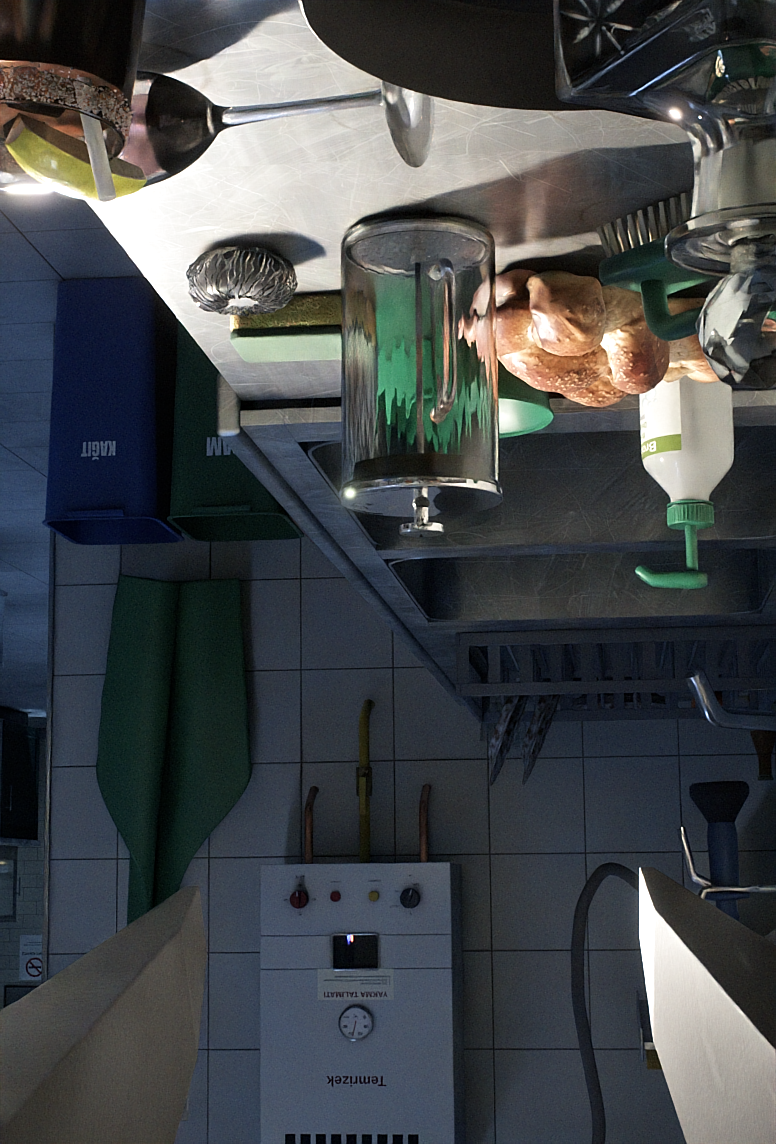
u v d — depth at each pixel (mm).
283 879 3950
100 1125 189
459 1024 4014
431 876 3916
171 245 1305
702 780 4152
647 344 1358
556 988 4117
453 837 4194
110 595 4371
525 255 1333
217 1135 4148
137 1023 201
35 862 14951
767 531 2291
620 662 3057
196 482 4044
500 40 908
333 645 4293
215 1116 4155
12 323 4485
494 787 4201
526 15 909
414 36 888
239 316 1348
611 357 1369
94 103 725
